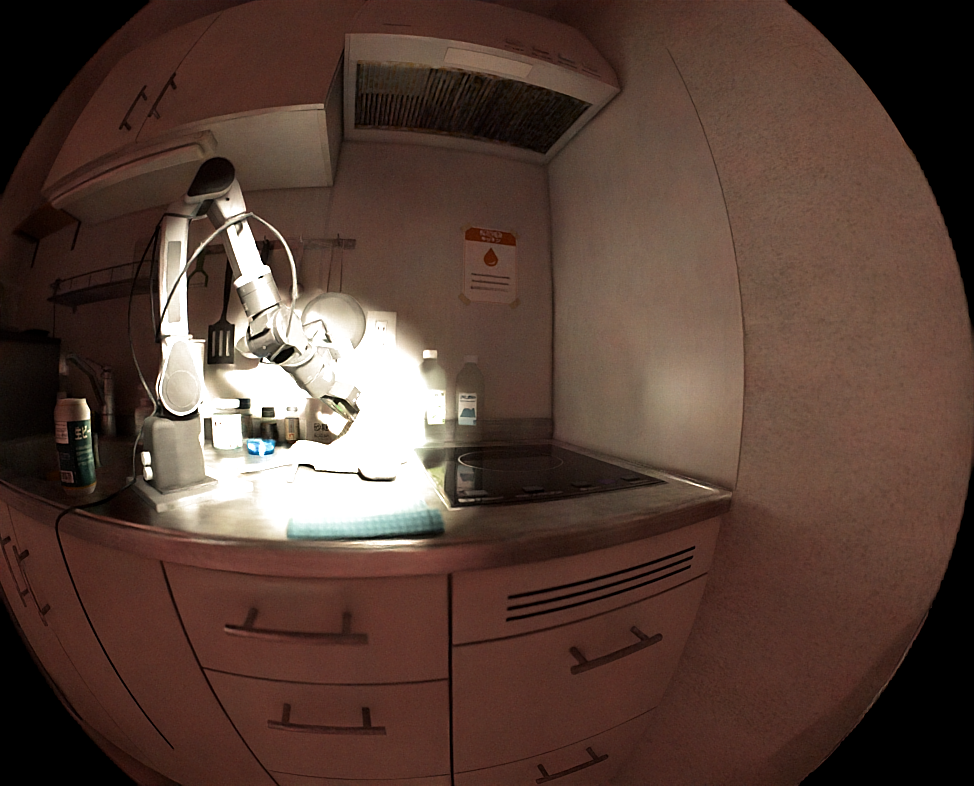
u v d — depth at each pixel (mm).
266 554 271
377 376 868
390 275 864
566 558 357
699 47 315
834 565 230
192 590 257
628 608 389
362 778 305
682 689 418
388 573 300
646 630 403
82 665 170
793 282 317
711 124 379
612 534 359
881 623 111
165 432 337
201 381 370
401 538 325
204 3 337
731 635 364
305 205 795
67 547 200
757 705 252
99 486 302
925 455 118
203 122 421
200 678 251
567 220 876
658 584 400
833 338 266
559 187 900
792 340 331
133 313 675
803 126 211
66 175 289
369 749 308
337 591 298
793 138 239
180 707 235
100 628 206
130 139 355
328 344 567
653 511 384
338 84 541
